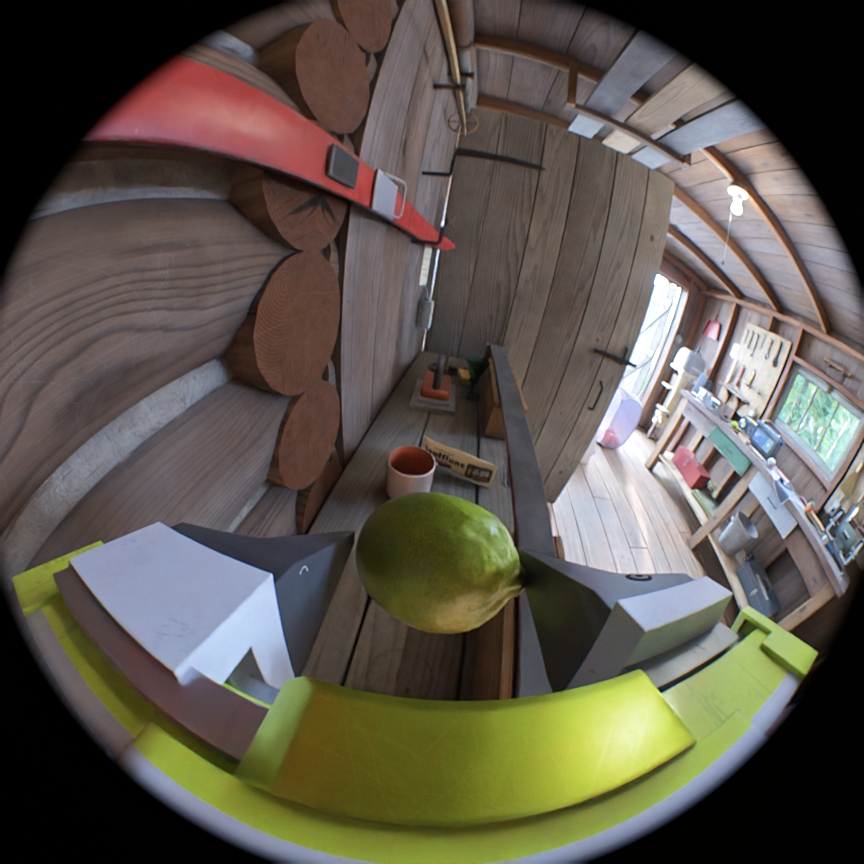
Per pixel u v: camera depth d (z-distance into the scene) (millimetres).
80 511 63
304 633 50
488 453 617
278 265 194
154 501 123
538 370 1166
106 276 51
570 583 57
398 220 364
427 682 225
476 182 745
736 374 1374
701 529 1245
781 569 567
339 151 141
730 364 1503
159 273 86
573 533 1430
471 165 701
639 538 1407
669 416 2278
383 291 498
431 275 985
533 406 1271
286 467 301
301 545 64
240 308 176
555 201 727
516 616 233
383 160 274
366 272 388
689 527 1494
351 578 329
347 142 189
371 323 485
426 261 809
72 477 60
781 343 766
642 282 816
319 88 88
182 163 63
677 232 1184
